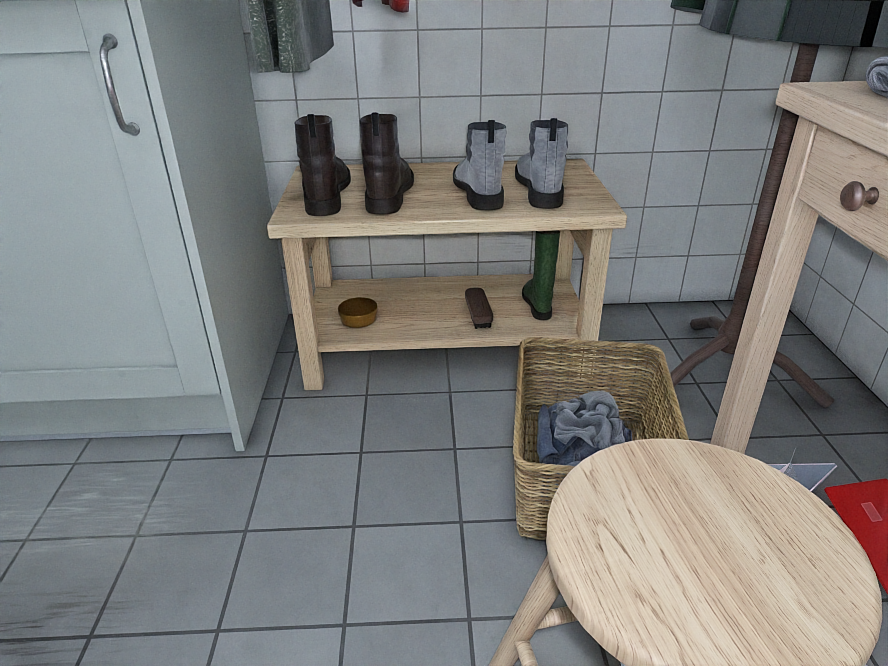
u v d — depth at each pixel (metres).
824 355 1.651
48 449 1.385
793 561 0.583
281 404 1.508
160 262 1.135
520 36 1.503
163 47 1.001
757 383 1.066
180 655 0.983
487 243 1.776
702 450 0.706
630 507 0.640
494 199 1.331
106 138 1.027
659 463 0.691
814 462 1.320
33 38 0.941
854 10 0.987
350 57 1.512
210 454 1.365
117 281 1.159
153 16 0.967
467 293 1.627
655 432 1.290
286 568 1.116
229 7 1.367
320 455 1.358
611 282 1.857
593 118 1.610
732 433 1.121
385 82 1.544
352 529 1.187
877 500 1.154
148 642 1.001
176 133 1.043
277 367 1.638
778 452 1.347
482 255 1.795
